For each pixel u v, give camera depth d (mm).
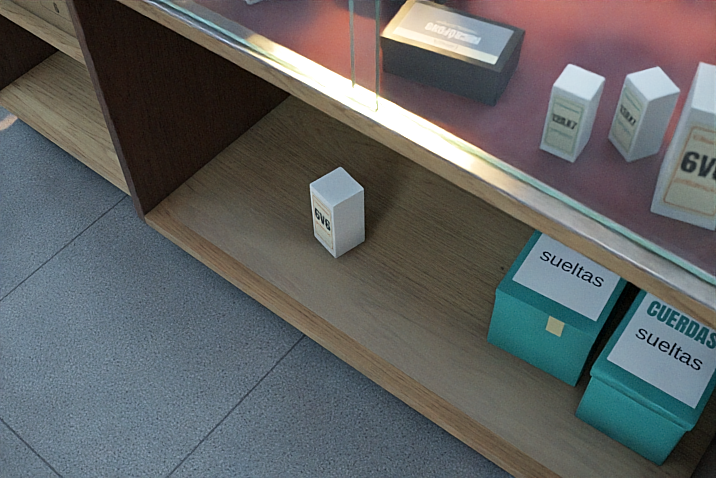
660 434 900
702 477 809
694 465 946
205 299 1212
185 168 1205
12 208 1321
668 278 579
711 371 885
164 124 1116
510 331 1005
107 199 1330
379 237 1155
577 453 959
